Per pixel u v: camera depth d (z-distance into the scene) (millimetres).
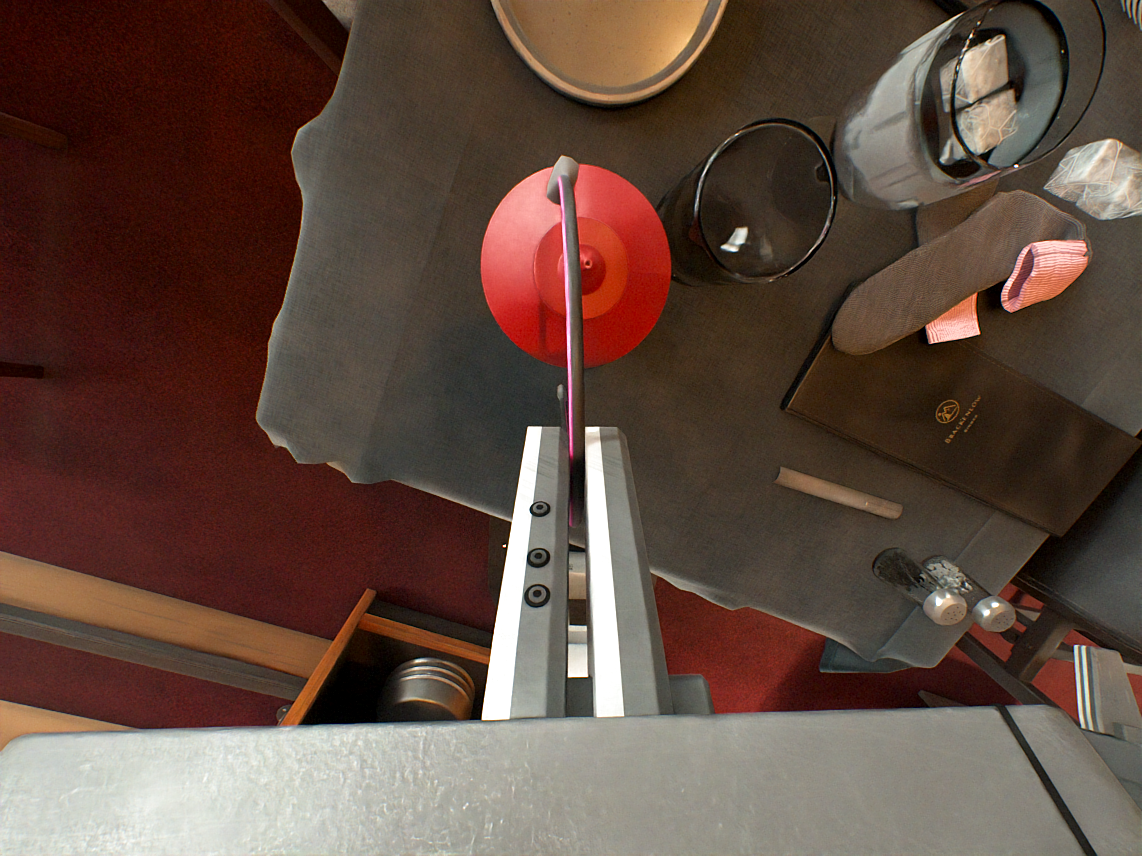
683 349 377
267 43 859
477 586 1316
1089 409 432
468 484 400
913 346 381
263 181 933
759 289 365
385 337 352
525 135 315
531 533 67
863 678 1591
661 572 459
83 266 956
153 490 1133
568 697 56
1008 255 358
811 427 412
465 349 361
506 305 173
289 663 1217
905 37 315
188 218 943
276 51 864
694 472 417
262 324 1026
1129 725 308
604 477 79
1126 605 507
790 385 396
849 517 449
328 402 365
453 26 291
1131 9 322
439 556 1271
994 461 427
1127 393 430
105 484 1117
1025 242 355
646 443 402
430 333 354
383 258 333
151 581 1218
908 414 402
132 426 1076
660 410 393
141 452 1099
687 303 364
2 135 870
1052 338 403
